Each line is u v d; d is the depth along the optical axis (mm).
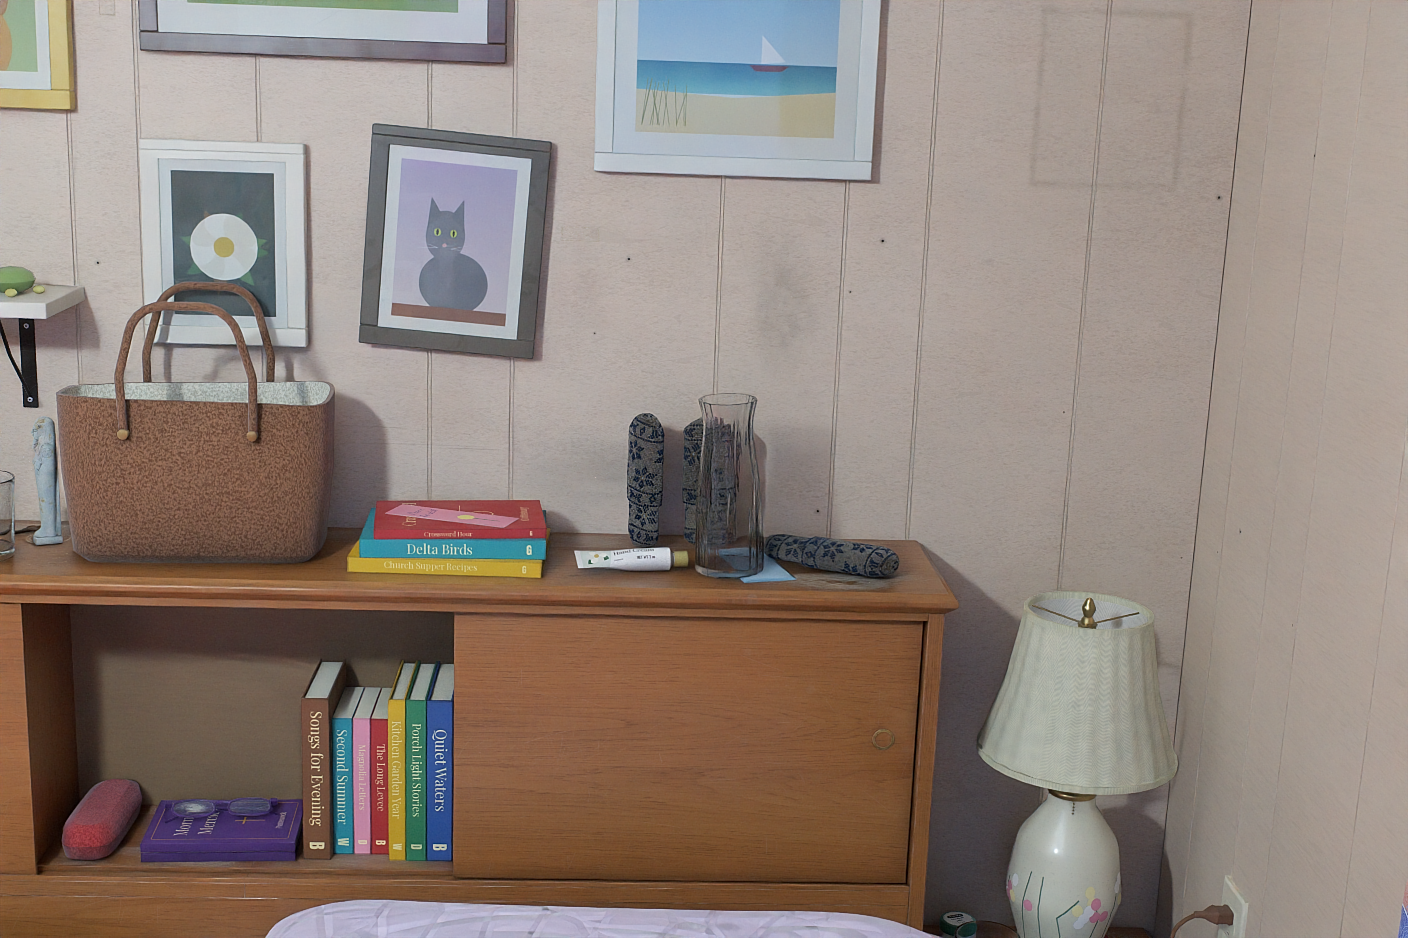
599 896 2092
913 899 2110
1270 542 2014
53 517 2080
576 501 2218
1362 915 1746
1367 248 1772
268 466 1994
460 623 2023
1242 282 2121
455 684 2040
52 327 2138
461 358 2169
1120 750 2070
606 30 2066
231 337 2127
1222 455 2175
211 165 2084
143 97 2080
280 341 2130
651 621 2033
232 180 2089
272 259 2111
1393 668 1691
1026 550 2260
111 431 1972
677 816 2090
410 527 2019
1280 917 1955
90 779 2256
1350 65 1824
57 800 2169
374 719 2112
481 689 2043
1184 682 2297
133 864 2104
